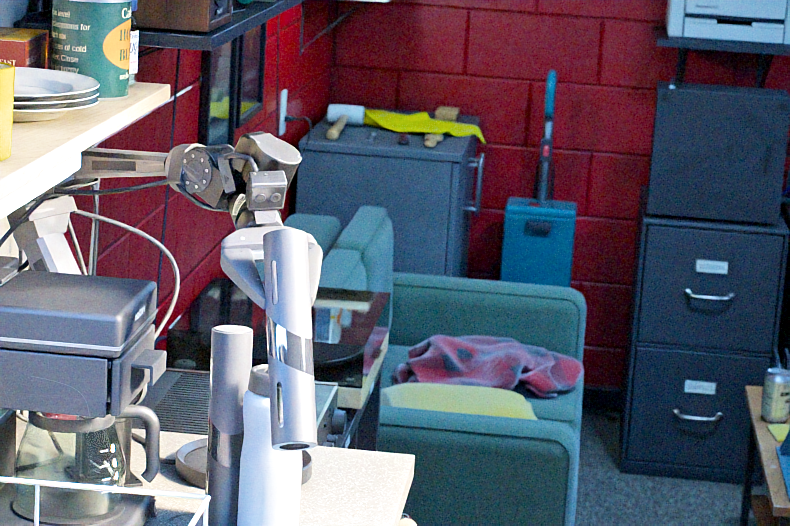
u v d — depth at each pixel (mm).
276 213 2331
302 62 5550
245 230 2326
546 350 5001
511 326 5259
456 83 6141
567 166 6158
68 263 2585
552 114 5884
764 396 4791
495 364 4817
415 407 4332
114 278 2412
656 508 5417
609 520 5298
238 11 3111
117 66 2513
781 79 6034
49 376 2260
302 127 5656
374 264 4762
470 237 6236
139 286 2380
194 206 4185
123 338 2259
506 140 6161
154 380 2320
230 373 2414
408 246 5473
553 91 5846
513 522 4058
